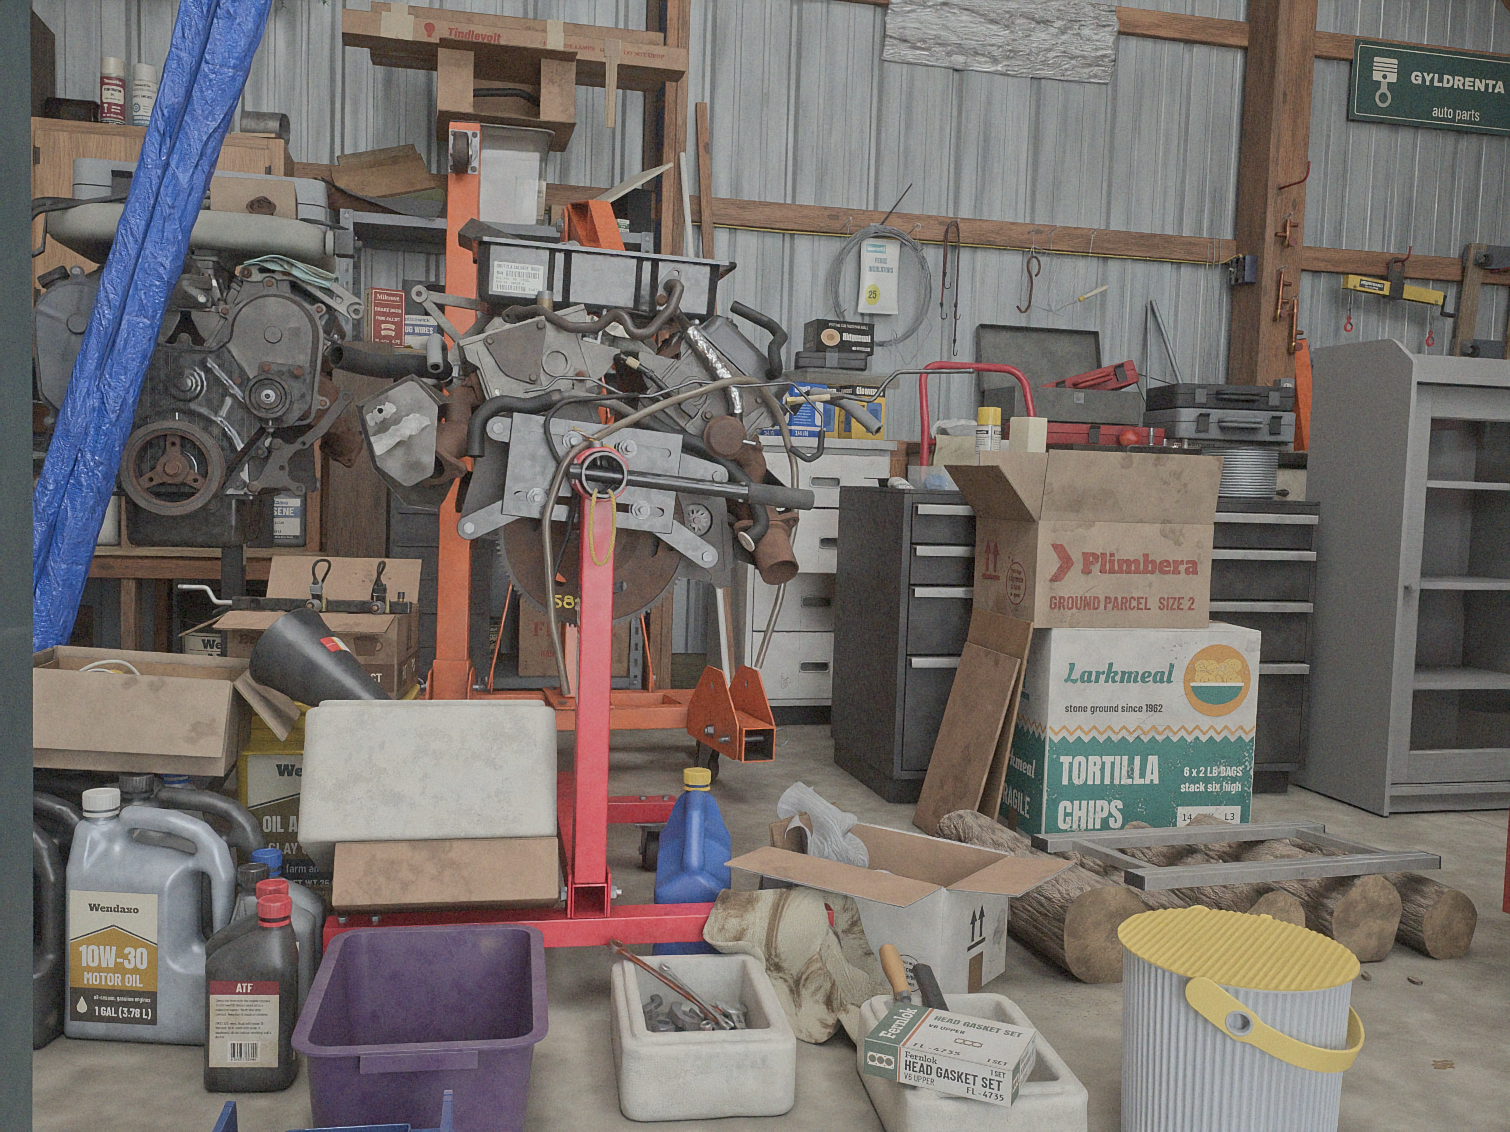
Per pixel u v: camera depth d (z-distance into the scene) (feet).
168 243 7.017
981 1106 4.845
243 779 7.404
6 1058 0.263
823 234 15.312
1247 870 6.939
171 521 7.982
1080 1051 6.007
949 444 12.790
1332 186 16.925
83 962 5.755
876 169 15.550
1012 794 9.706
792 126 15.304
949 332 15.904
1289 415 14.724
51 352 7.564
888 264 15.382
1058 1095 4.910
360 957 5.638
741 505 6.825
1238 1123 4.712
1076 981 6.852
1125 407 15.133
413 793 5.995
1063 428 14.408
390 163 13.985
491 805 6.044
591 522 5.772
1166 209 16.410
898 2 15.198
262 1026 5.335
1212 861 7.724
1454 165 17.390
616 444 6.436
